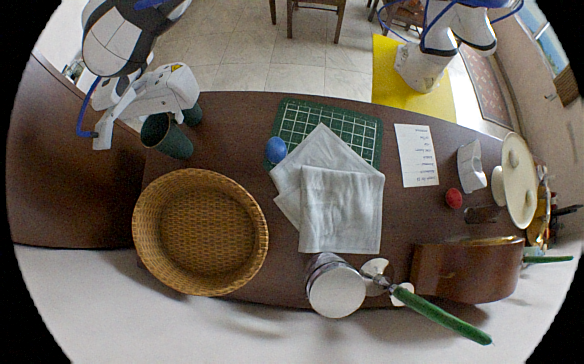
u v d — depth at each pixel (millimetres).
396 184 466
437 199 459
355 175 447
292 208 445
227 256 428
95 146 198
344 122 490
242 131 487
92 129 381
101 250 437
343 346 265
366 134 485
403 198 459
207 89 1471
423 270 374
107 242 460
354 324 355
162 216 441
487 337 81
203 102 504
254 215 376
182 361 157
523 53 1041
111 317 169
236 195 404
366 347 255
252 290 419
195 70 1513
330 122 489
